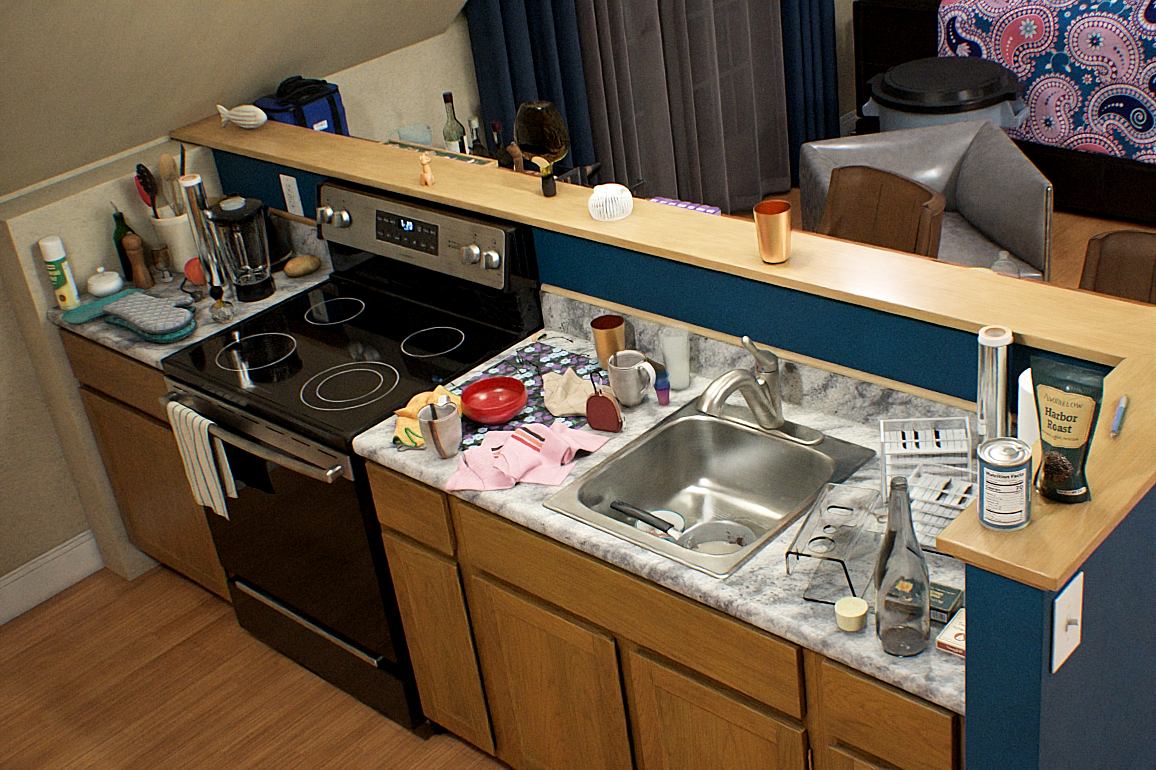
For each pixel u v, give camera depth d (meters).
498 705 3.212
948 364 2.749
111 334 3.787
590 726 2.995
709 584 2.524
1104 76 5.611
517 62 5.115
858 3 6.263
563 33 5.254
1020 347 2.620
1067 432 2.034
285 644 3.831
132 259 3.997
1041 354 2.596
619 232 3.190
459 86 5.140
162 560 4.221
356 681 3.628
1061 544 1.999
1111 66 5.575
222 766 3.623
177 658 4.041
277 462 3.260
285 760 3.616
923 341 2.766
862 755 2.447
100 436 4.127
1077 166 5.887
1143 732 2.501
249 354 3.566
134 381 3.795
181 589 4.341
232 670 3.963
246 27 3.985
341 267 3.899
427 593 3.224
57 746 3.766
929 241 3.555
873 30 6.265
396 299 3.750
